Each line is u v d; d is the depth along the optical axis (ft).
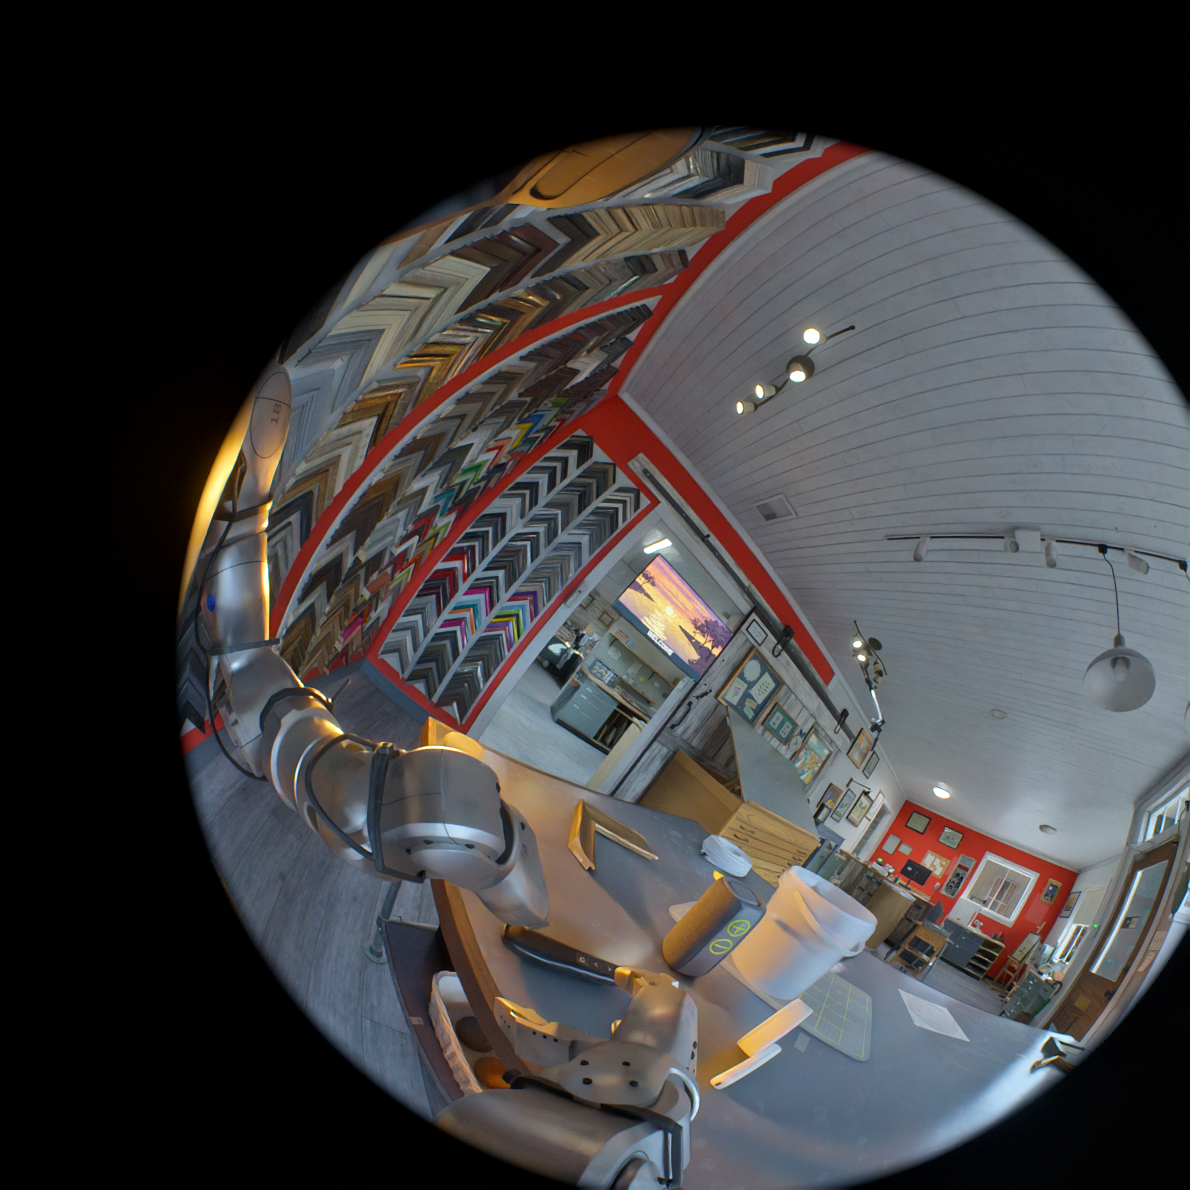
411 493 2.429
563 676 26.180
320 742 0.217
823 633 10.415
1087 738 4.287
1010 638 4.880
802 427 4.545
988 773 9.545
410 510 2.652
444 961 1.101
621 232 0.834
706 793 6.522
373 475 1.536
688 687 8.379
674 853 2.368
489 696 5.731
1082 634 3.230
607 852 1.674
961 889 13.547
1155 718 2.029
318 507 0.978
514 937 0.586
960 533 4.159
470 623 5.248
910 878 12.231
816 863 11.663
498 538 5.156
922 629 6.871
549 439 5.265
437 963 1.040
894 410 3.225
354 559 2.071
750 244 1.621
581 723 14.326
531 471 5.201
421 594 4.480
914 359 2.313
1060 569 2.976
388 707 4.155
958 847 15.629
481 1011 0.320
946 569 5.013
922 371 2.402
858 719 13.505
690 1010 0.355
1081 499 1.938
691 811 6.434
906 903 9.488
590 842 1.541
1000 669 5.700
